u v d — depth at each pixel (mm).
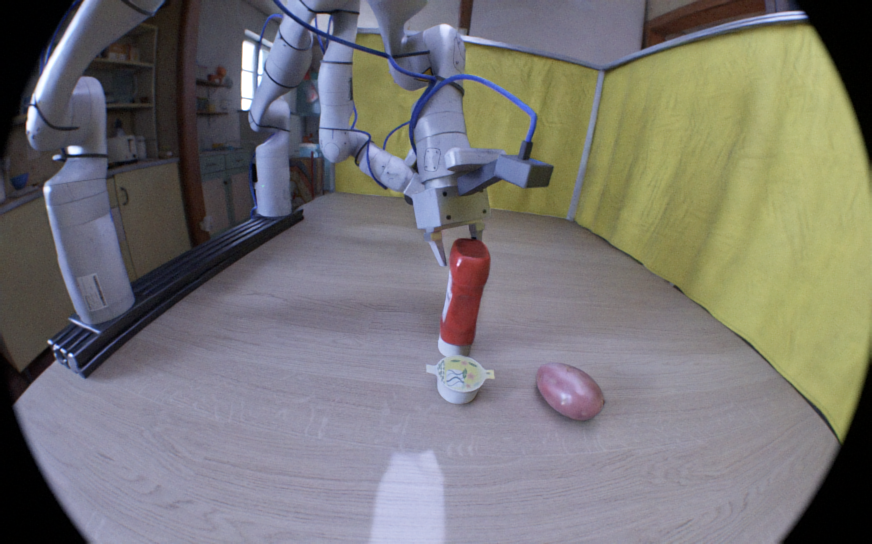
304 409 287
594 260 875
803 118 319
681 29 1187
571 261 838
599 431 294
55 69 121
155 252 1590
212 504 172
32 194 629
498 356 410
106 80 1141
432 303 529
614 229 1089
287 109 688
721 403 323
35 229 679
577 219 1424
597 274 763
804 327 334
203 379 292
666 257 790
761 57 389
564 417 313
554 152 1338
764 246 458
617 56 1485
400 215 1106
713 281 612
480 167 302
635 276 785
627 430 294
